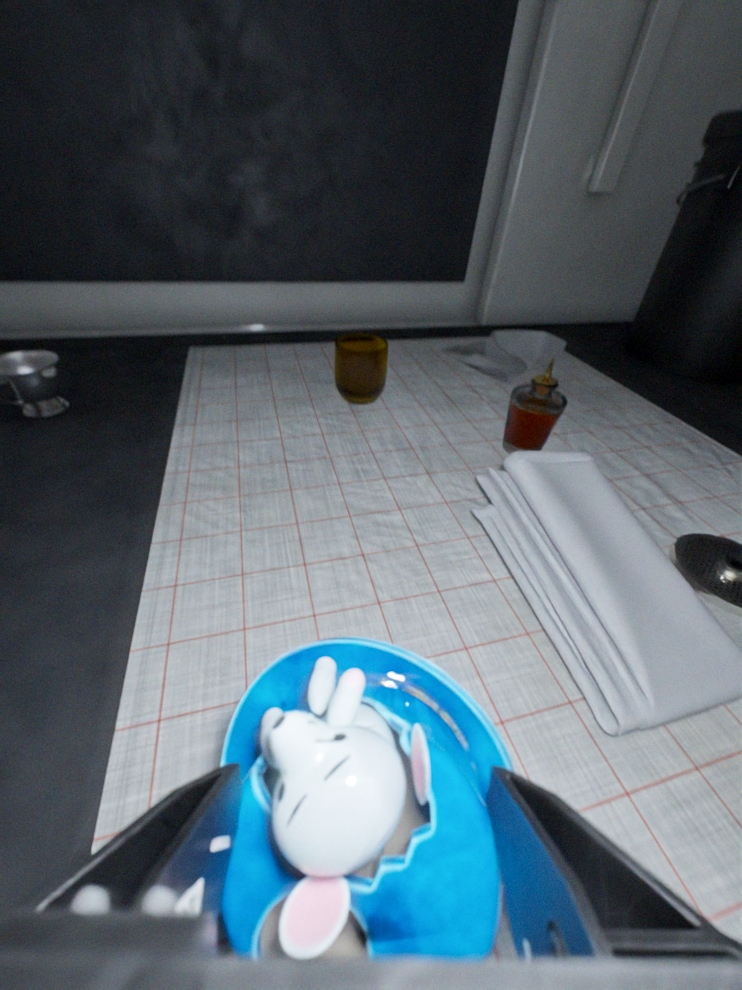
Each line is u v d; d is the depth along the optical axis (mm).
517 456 374
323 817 77
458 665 295
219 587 336
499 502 368
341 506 423
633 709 252
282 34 610
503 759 130
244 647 297
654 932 64
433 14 637
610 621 282
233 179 704
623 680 263
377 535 393
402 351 783
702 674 272
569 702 279
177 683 274
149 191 686
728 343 709
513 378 697
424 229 833
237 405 579
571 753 254
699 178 677
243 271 799
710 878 212
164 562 353
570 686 288
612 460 522
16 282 720
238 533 385
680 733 267
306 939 75
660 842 223
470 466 493
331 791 79
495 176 808
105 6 552
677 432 591
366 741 87
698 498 469
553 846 71
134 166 662
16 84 576
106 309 785
